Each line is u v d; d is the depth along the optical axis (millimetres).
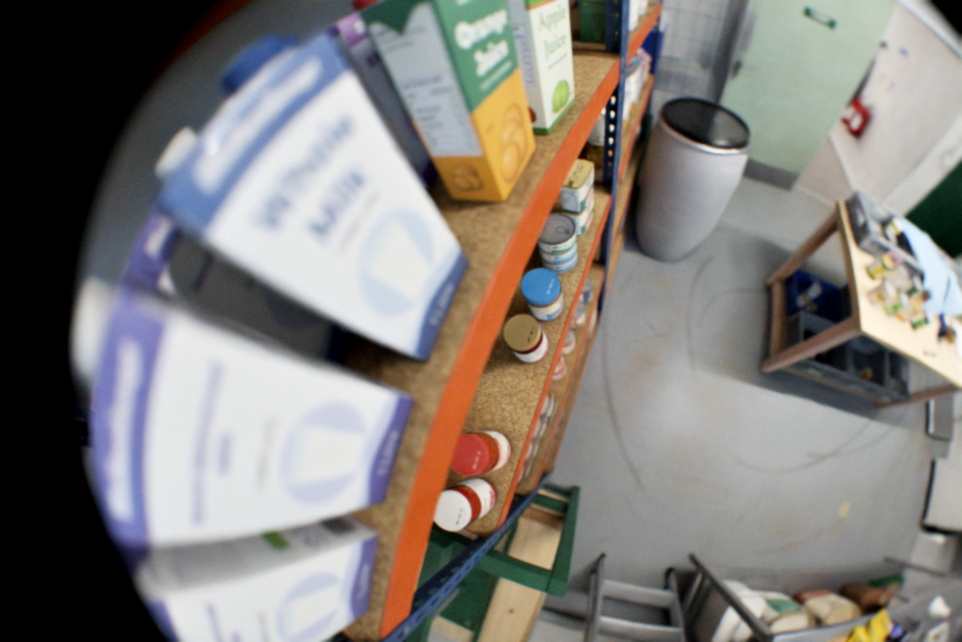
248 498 67
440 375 205
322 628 91
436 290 196
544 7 150
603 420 1549
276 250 74
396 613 162
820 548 1153
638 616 1175
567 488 1450
